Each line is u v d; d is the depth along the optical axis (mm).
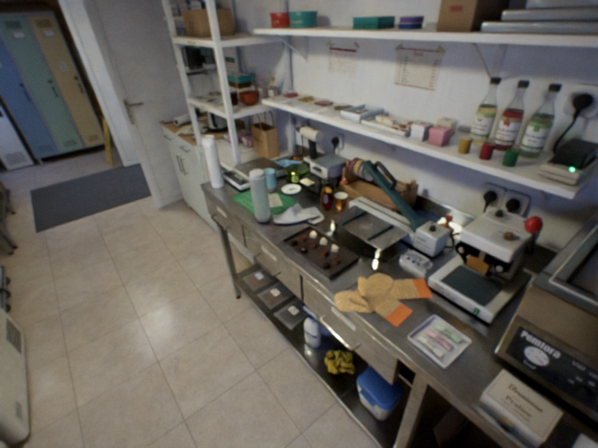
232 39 1557
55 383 1769
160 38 2718
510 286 969
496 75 1027
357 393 1469
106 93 3785
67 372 1822
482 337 878
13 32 3696
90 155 4708
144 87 2782
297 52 1638
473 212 1281
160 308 2193
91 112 4486
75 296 2320
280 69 1905
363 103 1508
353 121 1329
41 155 4346
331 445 1466
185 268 2528
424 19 1140
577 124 919
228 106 1669
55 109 4228
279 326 1798
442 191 1356
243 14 1983
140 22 2576
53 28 3887
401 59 1268
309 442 1479
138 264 2592
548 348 697
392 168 1522
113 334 2028
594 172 866
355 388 1489
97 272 2530
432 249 1133
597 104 855
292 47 1608
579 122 914
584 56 853
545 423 661
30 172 4266
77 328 2079
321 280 1086
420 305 979
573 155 808
